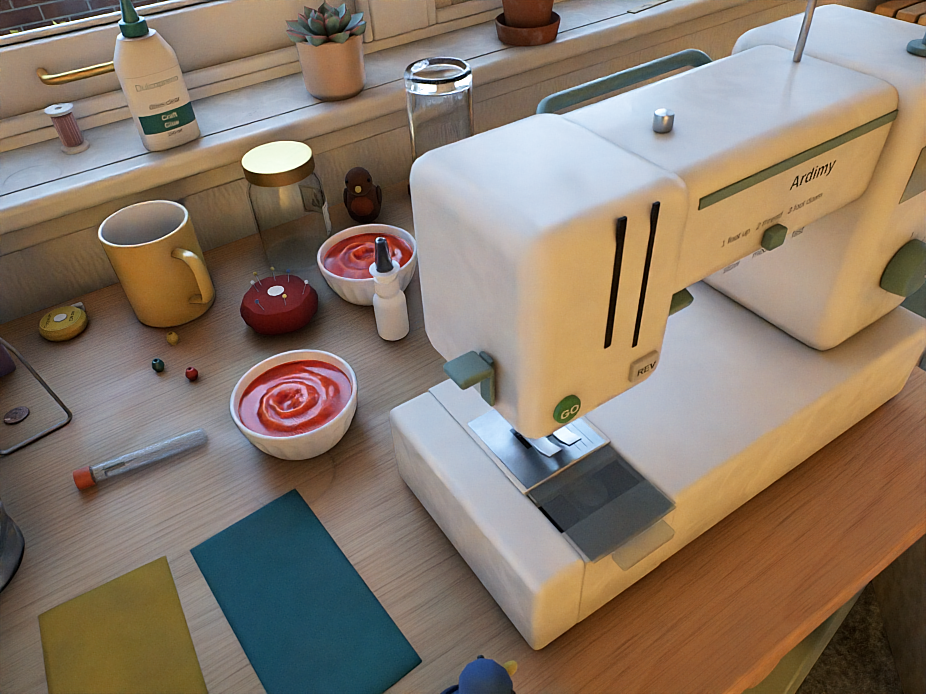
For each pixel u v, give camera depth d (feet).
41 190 2.234
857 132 1.218
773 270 1.636
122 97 2.583
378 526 1.651
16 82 2.428
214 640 1.463
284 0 2.774
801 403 1.533
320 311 2.271
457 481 1.422
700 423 1.505
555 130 1.146
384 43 3.038
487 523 1.346
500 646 1.424
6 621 1.518
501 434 1.508
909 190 1.365
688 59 1.442
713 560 1.543
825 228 1.477
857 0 4.229
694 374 1.615
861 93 1.231
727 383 1.589
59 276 2.478
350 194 2.565
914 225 1.484
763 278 1.670
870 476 1.688
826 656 3.752
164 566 1.593
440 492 1.482
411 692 1.365
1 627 1.508
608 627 1.442
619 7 3.316
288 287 2.181
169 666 1.421
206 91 2.734
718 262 1.200
